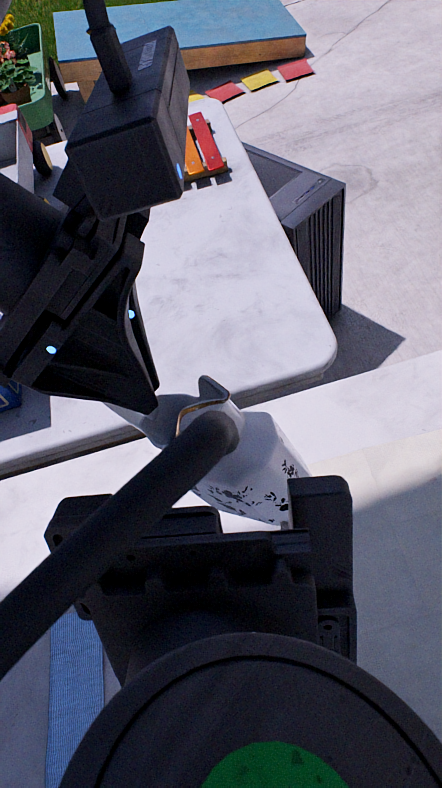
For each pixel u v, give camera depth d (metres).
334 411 0.621
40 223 0.224
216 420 0.076
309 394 0.641
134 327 0.289
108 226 0.217
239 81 2.567
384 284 1.680
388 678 0.463
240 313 0.735
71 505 0.180
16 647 0.063
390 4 2.725
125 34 2.521
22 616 0.063
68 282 0.225
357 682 0.079
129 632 0.171
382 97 2.267
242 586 0.158
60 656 0.521
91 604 0.164
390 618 0.488
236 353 0.696
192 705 0.073
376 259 1.747
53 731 0.486
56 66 2.706
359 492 0.561
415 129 2.099
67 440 0.671
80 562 0.066
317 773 0.068
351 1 2.825
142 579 0.165
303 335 0.693
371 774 0.069
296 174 1.307
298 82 2.462
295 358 0.674
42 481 0.641
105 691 0.499
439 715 0.441
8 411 0.713
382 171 1.992
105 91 0.180
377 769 0.069
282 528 0.241
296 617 0.164
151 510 0.069
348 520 0.173
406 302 1.624
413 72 2.331
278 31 2.524
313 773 0.067
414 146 2.041
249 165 0.925
